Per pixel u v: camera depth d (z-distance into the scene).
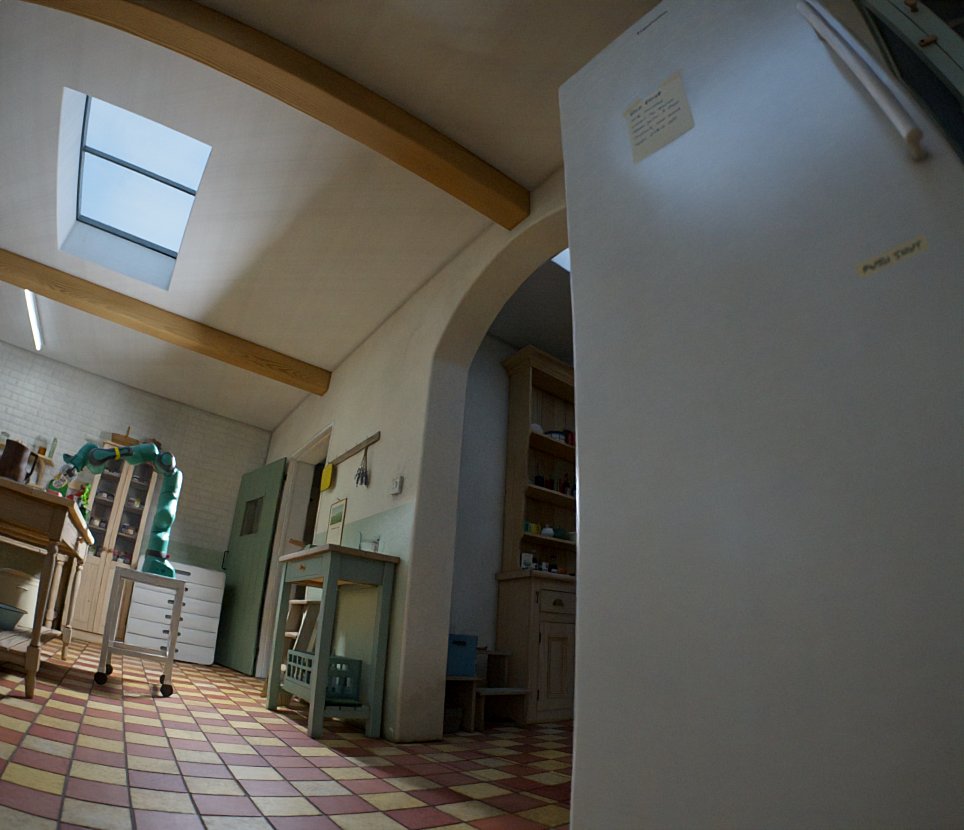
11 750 0.756
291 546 4.355
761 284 0.549
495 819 1.099
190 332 3.572
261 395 4.771
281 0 1.535
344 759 1.591
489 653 2.833
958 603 0.301
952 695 0.277
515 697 2.743
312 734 1.878
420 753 1.830
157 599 3.861
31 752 0.808
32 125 1.838
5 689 1.228
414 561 2.327
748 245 0.577
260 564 4.210
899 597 0.344
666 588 0.539
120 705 1.653
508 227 2.494
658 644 0.522
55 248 2.758
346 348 3.947
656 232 0.717
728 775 0.404
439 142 2.138
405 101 2.015
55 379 4.166
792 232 0.528
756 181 0.588
